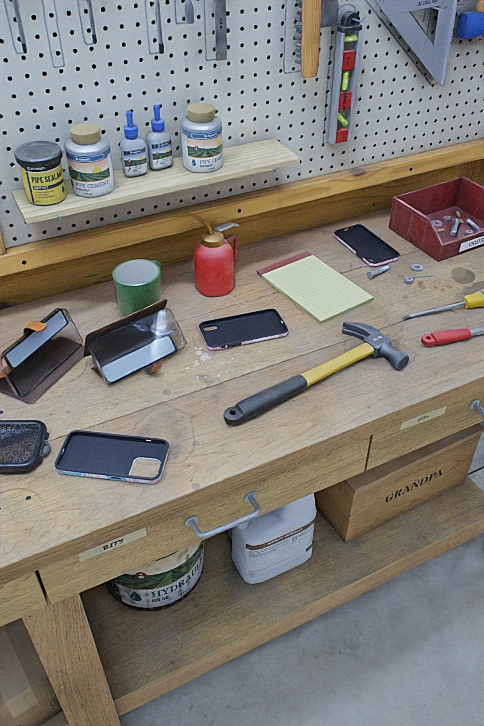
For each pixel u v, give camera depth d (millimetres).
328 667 1617
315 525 1692
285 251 1373
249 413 990
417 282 1289
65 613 1031
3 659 1268
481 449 2156
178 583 1466
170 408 1022
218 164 1112
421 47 1236
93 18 942
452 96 1368
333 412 1017
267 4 1073
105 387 1058
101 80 1023
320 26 1112
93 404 1028
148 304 1141
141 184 1076
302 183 1307
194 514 987
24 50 926
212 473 925
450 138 1436
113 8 970
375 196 1489
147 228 1191
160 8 1000
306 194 1313
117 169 1123
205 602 1530
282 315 1205
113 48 1003
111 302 1233
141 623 1490
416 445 1178
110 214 1167
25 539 842
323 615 1719
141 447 957
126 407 1024
